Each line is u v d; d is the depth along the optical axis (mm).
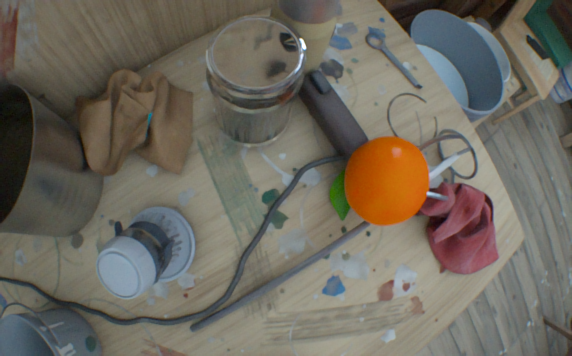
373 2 470
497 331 1286
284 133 408
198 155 392
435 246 398
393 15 970
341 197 389
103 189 370
